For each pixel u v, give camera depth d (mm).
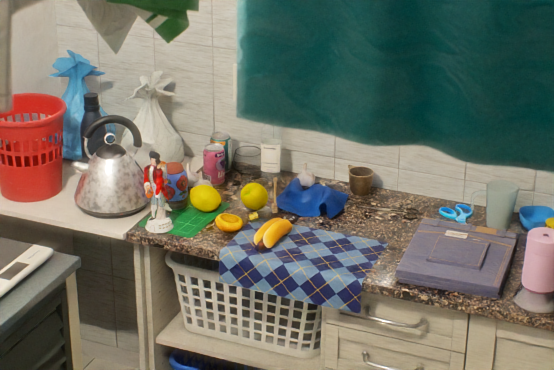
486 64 1148
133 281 4016
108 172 3266
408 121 1221
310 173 3471
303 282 3030
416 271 2951
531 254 2808
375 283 2965
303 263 3055
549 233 2820
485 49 1142
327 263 3056
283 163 3589
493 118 1170
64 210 3348
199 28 3509
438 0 1160
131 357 4168
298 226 3248
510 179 3317
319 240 3173
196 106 3626
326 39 1218
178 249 3161
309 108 1256
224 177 3484
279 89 1255
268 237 3111
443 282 2929
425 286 2951
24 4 1050
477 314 2881
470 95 1168
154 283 3350
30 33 3580
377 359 3113
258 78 1261
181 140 3567
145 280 3329
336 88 1232
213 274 3273
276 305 3260
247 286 3107
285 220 3190
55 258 3089
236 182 3509
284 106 1263
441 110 1203
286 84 1250
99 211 3271
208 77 3567
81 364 3249
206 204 3282
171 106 3662
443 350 3011
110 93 3732
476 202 3388
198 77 3581
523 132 1173
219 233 3206
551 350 2897
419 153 3395
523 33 1130
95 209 3273
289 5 1210
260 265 3067
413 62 1193
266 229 3135
